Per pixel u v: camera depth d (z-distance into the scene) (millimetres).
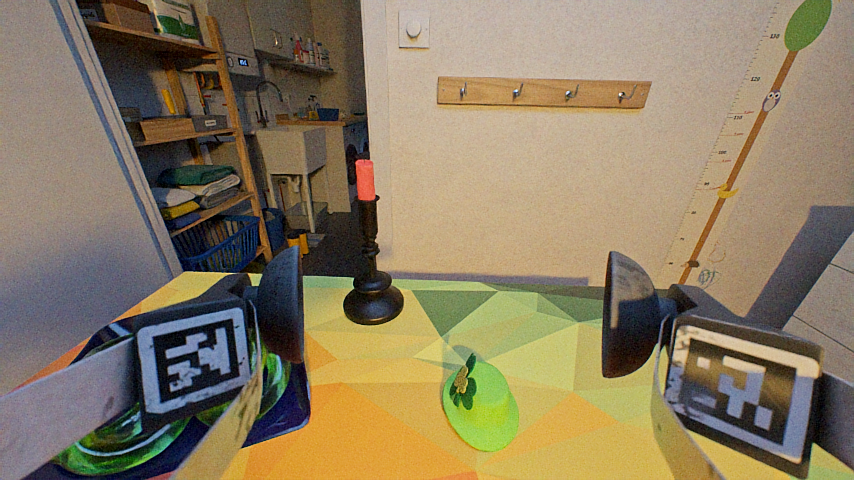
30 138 749
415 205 1004
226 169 1737
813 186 931
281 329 84
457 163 938
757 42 773
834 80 805
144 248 1057
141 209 1086
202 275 721
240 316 69
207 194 1604
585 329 578
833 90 815
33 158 756
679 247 1037
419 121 887
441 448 375
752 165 908
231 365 67
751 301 1128
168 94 1328
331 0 3417
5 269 713
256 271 2046
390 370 481
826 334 880
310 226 2608
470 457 366
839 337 852
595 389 457
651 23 764
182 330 62
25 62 736
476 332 564
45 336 792
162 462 351
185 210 1374
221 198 1707
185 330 63
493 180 957
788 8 740
